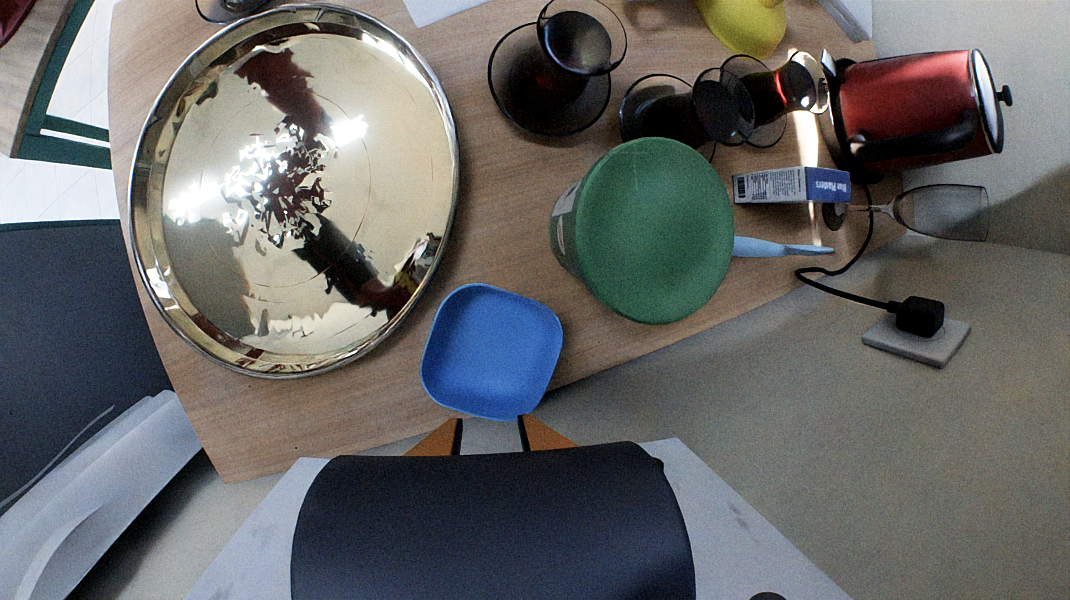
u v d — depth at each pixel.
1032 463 0.076
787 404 0.230
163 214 0.224
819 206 0.390
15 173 0.531
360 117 0.259
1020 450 0.088
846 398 0.208
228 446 0.276
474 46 0.270
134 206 0.200
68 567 0.092
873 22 0.372
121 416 0.368
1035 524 0.053
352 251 0.278
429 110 0.272
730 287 0.373
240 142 0.235
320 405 0.295
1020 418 0.102
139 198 0.205
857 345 0.259
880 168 0.340
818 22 0.347
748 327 0.364
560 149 0.305
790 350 0.294
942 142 0.202
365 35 0.245
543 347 0.314
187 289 0.243
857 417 0.187
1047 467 0.066
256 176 0.245
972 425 0.126
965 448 0.117
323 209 0.266
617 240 0.213
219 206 0.240
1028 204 0.230
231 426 0.275
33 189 0.606
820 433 0.190
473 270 0.307
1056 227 0.189
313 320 0.279
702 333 0.385
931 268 0.329
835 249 0.411
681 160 0.213
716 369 0.308
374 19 0.224
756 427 0.221
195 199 0.232
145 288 0.231
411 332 0.304
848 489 0.143
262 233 0.255
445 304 0.286
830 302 0.352
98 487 0.169
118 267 0.472
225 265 0.251
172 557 0.180
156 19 0.177
